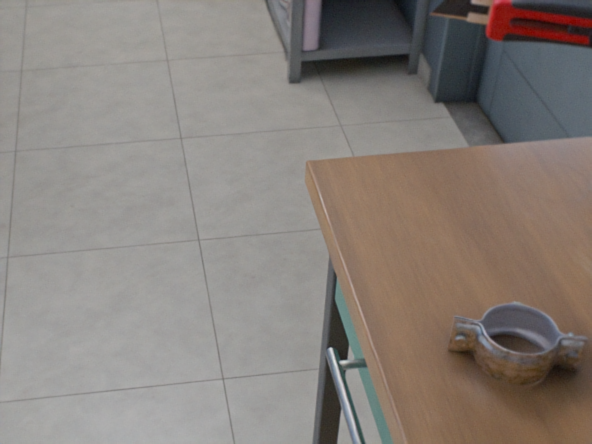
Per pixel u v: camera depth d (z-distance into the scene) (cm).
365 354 79.9
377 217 91.1
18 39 291.7
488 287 83.2
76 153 242.6
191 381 181.5
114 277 205.1
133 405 176.9
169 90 267.1
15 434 171.7
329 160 98.7
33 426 173.1
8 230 218.1
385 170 97.2
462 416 71.9
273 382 181.2
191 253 211.3
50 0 313.2
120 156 241.4
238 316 195.4
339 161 98.5
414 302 81.8
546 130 218.5
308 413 175.2
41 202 226.4
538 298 82.1
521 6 74.9
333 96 264.0
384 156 99.2
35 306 198.1
